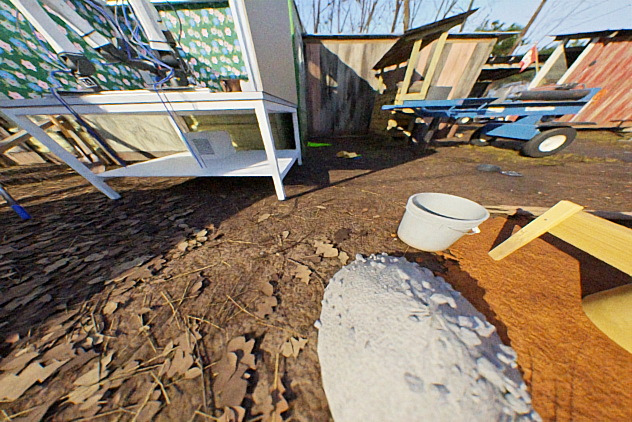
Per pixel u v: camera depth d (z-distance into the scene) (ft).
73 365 1.199
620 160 5.817
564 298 1.572
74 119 5.518
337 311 1.393
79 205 3.581
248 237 2.498
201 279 1.839
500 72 23.335
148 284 1.800
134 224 2.855
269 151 2.735
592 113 12.629
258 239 2.451
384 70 10.860
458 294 1.326
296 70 4.668
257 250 2.248
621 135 11.356
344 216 2.961
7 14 2.504
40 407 1.026
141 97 2.220
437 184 4.203
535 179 4.362
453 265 1.938
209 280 1.848
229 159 4.437
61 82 3.023
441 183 4.255
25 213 3.086
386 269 1.543
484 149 8.051
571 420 0.954
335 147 9.472
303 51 10.459
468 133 14.430
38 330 1.436
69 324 1.455
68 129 5.350
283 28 3.076
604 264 1.907
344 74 11.111
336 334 1.230
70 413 1.024
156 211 3.198
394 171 5.234
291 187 4.229
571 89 5.925
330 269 1.948
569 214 1.411
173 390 1.102
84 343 1.329
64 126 5.268
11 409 1.043
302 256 2.137
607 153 6.795
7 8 2.504
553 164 5.458
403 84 7.232
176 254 2.189
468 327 0.979
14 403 1.065
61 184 4.819
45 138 2.765
